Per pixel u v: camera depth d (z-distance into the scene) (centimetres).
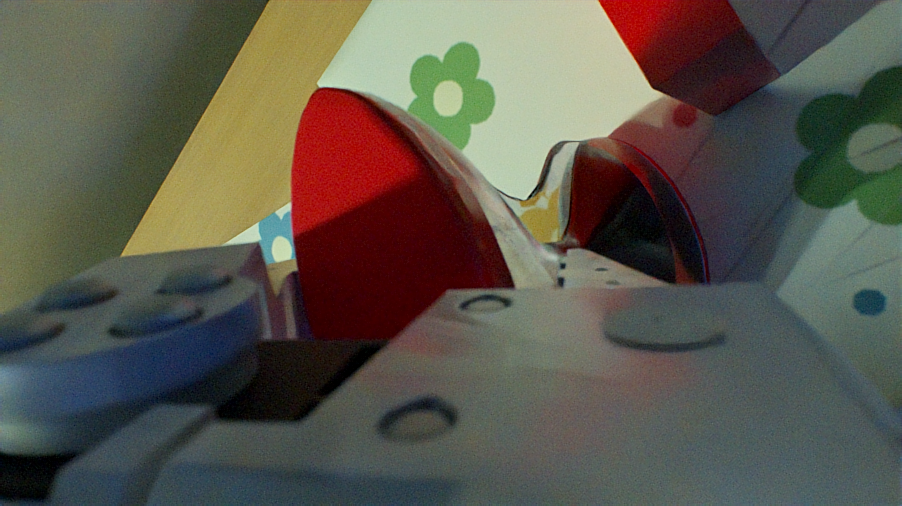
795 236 18.4
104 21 29.6
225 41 34.8
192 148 33.1
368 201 9.6
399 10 25.1
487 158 23.6
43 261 40.4
